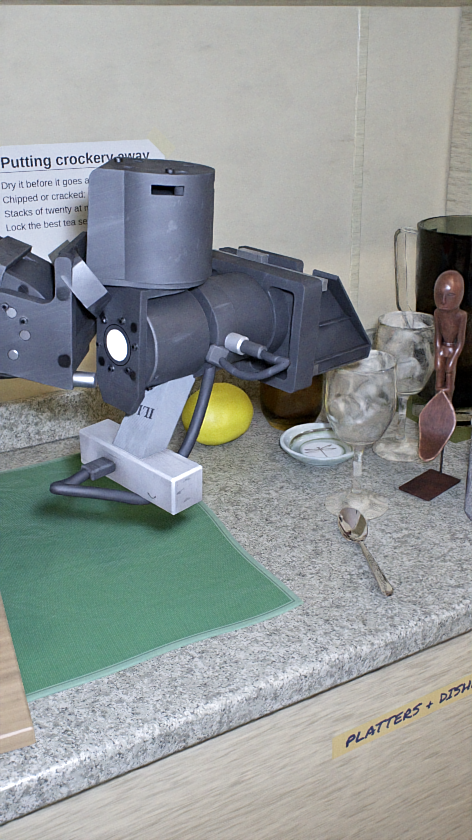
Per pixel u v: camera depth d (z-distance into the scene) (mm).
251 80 981
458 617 691
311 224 1091
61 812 609
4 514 843
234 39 953
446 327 808
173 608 693
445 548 771
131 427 501
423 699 773
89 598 709
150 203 423
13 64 852
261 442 990
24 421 976
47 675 621
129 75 912
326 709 711
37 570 749
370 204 1125
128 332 455
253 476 911
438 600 698
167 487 476
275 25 971
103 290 440
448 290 769
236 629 667
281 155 1034
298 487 885
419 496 856
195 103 958
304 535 797
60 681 615
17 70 856
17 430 976
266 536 797
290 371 518
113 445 506
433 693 777
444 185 1173
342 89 1042
